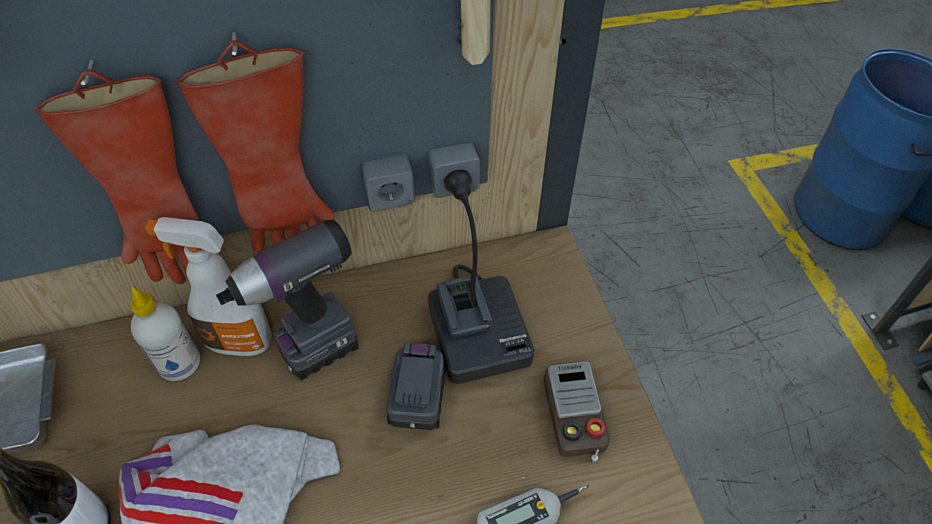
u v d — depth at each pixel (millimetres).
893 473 1870
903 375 2066
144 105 787
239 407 1047
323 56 854
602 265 2344
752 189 2561
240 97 810
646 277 2311
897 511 1801
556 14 910
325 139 957
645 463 988
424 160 1038
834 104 2879
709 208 2502
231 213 1018
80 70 775
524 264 1213
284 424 1030
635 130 2762
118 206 901
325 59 858
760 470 1892
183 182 948
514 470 985
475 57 839
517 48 938
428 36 871
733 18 3277
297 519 942
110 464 987
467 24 804
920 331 2165
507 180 1140
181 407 1046
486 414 1039
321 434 1020
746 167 2633
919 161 2020
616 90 2919
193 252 927
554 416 1008
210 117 823
